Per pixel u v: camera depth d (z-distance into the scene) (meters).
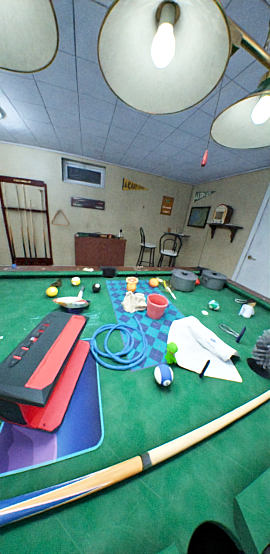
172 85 0.388
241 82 0.764
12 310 0.603
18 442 0.250
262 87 0.359
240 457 0.264
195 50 0.298
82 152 2.140
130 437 0.285
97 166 2.496
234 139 0.563
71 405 0.324
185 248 3.386
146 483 0.226
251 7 0.441
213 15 0.207
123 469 0.228
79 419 0.301
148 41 0.310
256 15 0.460
